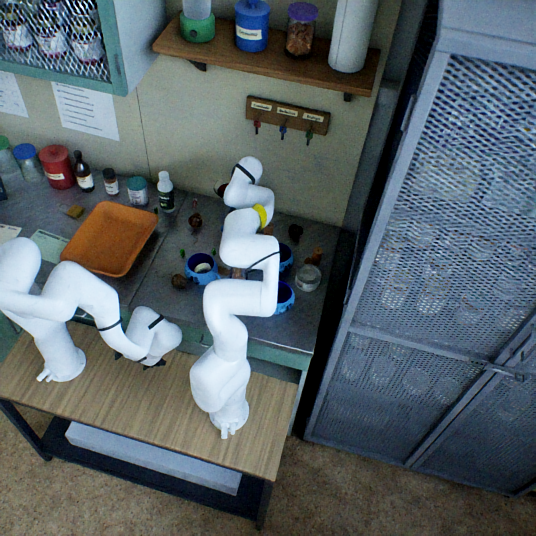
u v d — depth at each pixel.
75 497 2.053
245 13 1.222
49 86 1.718
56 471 2.109
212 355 1.259
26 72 1.312
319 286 1.697
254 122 1.547
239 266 1.209
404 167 0.994
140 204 1.852
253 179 1.410
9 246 1.202
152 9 1.325
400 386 1.671
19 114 1.850
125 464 2.003
